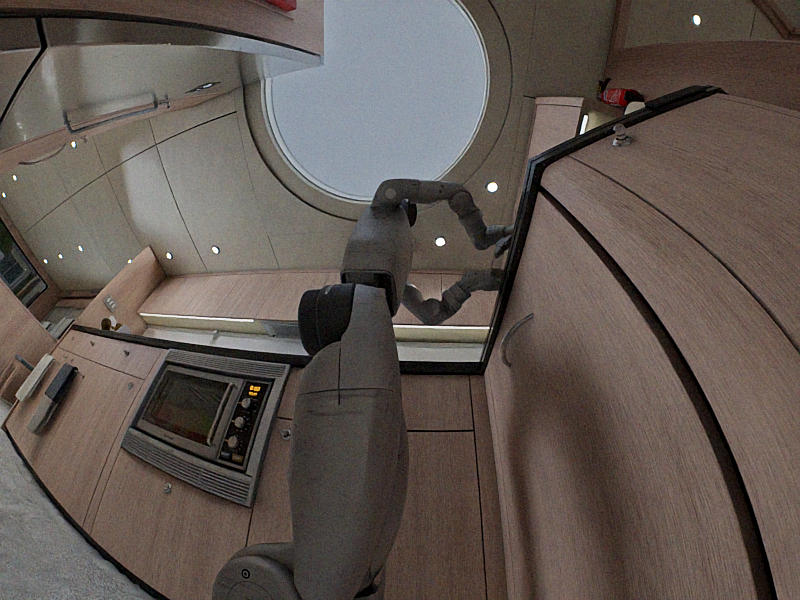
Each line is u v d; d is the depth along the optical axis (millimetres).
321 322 261
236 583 77
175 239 1361
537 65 863
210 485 415
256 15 315
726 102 175
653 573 94
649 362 164
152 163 895
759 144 119
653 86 579
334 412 187
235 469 507
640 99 658
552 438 317
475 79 1014
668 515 107
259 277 1618
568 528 228
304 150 1225
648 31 592
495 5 647
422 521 474
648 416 156
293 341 1476
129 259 1364
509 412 516
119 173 822
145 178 944
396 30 798
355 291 286
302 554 109
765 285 88
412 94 1067
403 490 339
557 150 348
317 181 1358
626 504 153
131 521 240
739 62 216
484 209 1470
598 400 228
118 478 299
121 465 332
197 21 174
